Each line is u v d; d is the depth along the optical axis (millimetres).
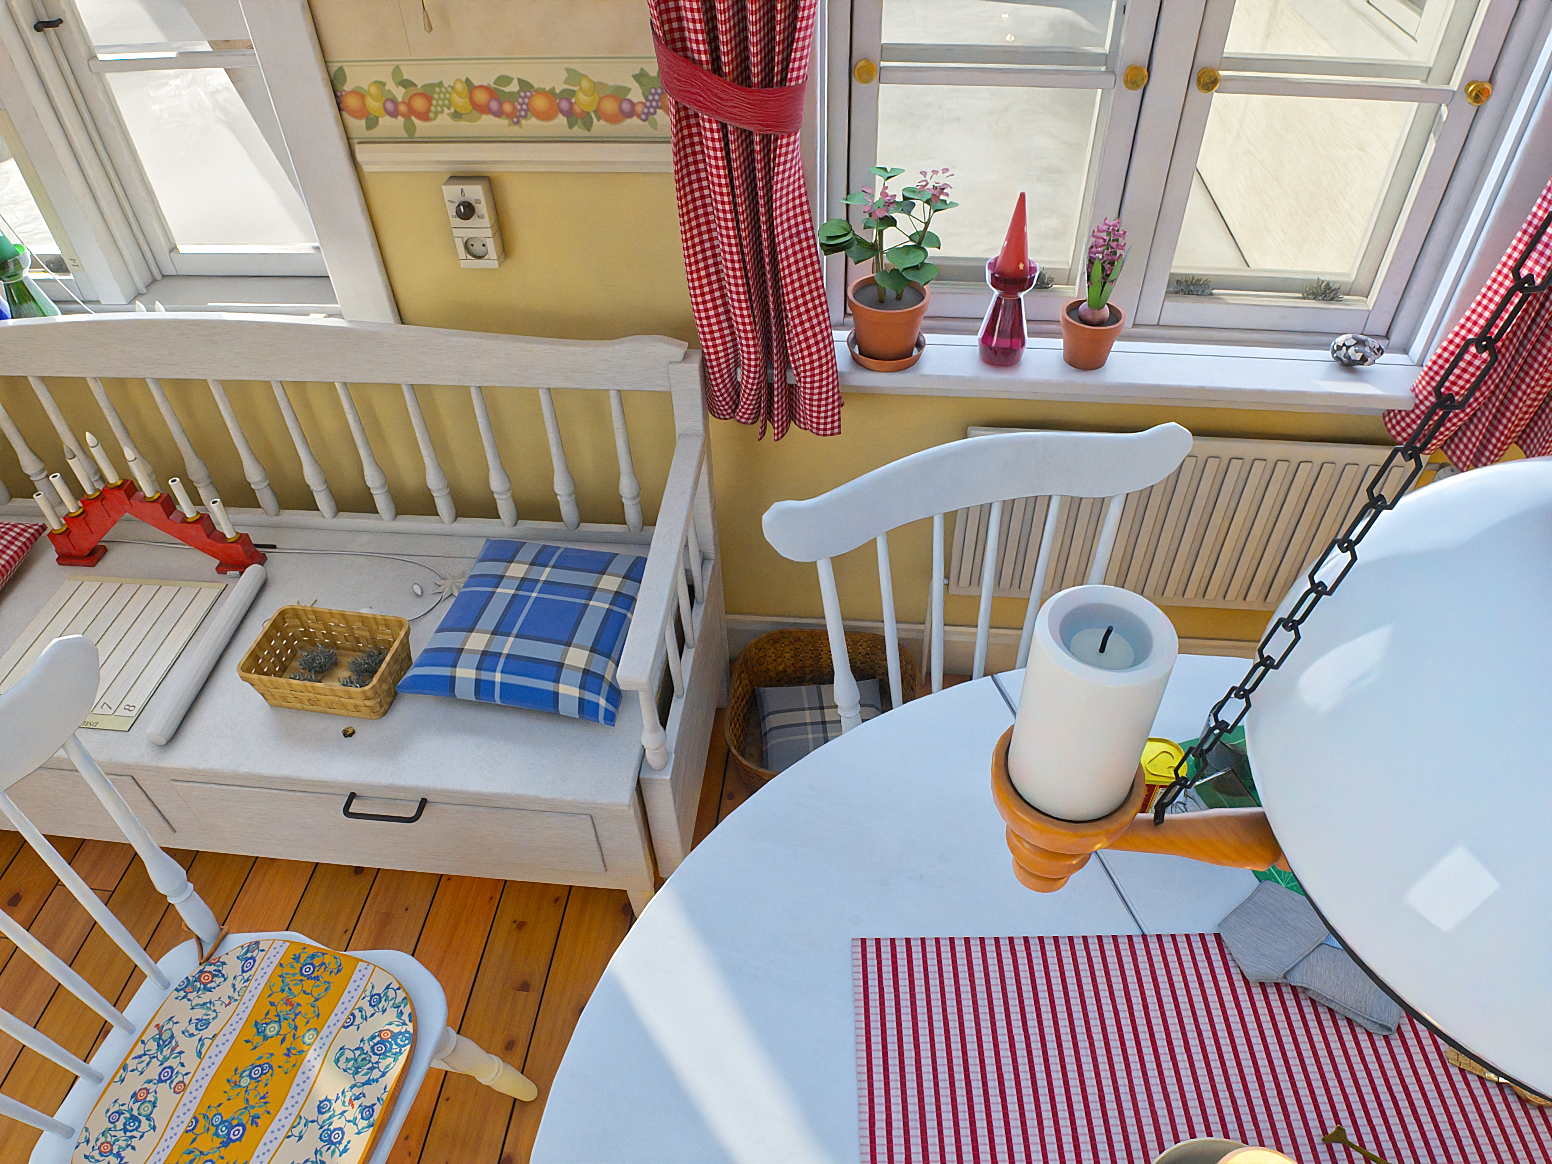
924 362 1673
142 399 1957
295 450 2013
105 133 1745
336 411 1935
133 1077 1201
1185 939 1010
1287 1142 869
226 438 2008
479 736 1579
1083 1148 873
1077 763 386
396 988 1284
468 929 1840
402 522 1922
